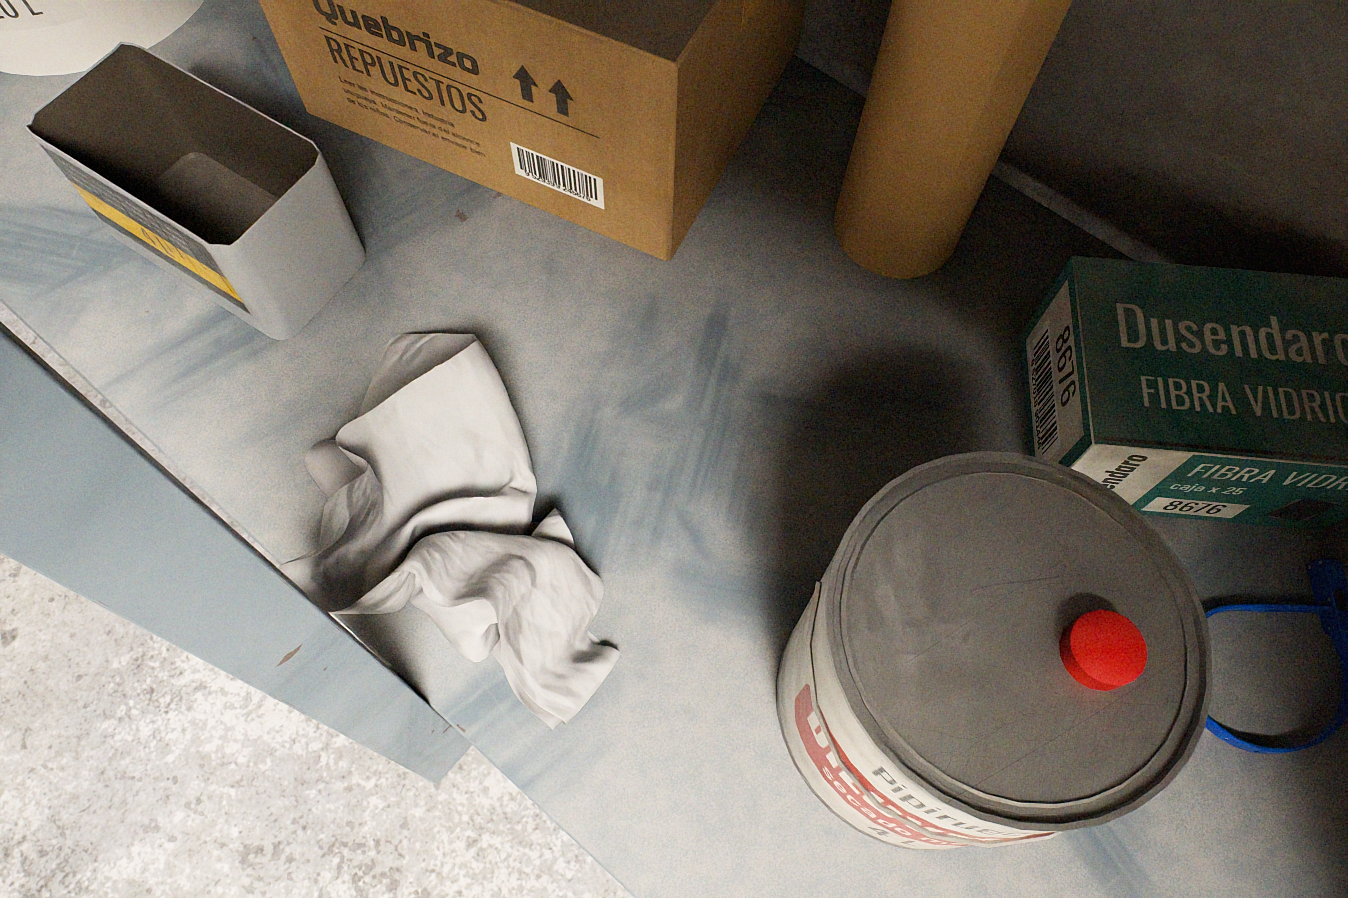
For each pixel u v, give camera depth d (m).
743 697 0.615
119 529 0.271
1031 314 0.741
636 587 0.644
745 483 0.677
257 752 0.748
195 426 0.689
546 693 0.584
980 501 0.472
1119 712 0.430
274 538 0.654
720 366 0.717
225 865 0.714
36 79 0.825
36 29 0.783
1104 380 0.602
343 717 0.496
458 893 0.709
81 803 0.730
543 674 0.588
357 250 0.730
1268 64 0.632
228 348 0.716
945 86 0.578
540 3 0.593
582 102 0.640
